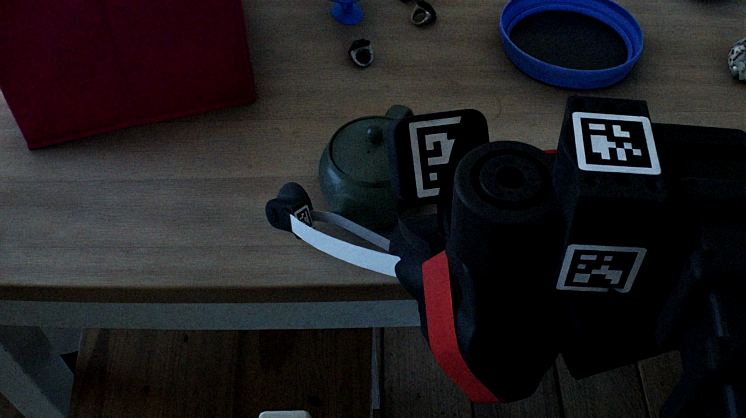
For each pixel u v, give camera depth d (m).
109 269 0.606
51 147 0.712
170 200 0.667
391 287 0.615
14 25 0.600
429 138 0.366
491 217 0.251
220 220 0.653
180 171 0.695
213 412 0.812
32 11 0.598
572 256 0.253
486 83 0.808
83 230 0.635
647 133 0.252
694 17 0.929
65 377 0.864
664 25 0.911
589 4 0.905
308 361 0.870
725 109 0.795
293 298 0.619
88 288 0.593
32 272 0.597
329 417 0.818
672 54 0.865
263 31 0.867
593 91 0.806
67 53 0.643
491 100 0.788
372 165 0.611
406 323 0.708
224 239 0.637
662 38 0.889
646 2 0.949
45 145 0.711
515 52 0.807
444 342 0.321
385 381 1.336
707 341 0.195
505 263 0.267
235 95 0.756
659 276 0.294
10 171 0.684
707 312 0.217
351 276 0.615
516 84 0.809
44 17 0.607
